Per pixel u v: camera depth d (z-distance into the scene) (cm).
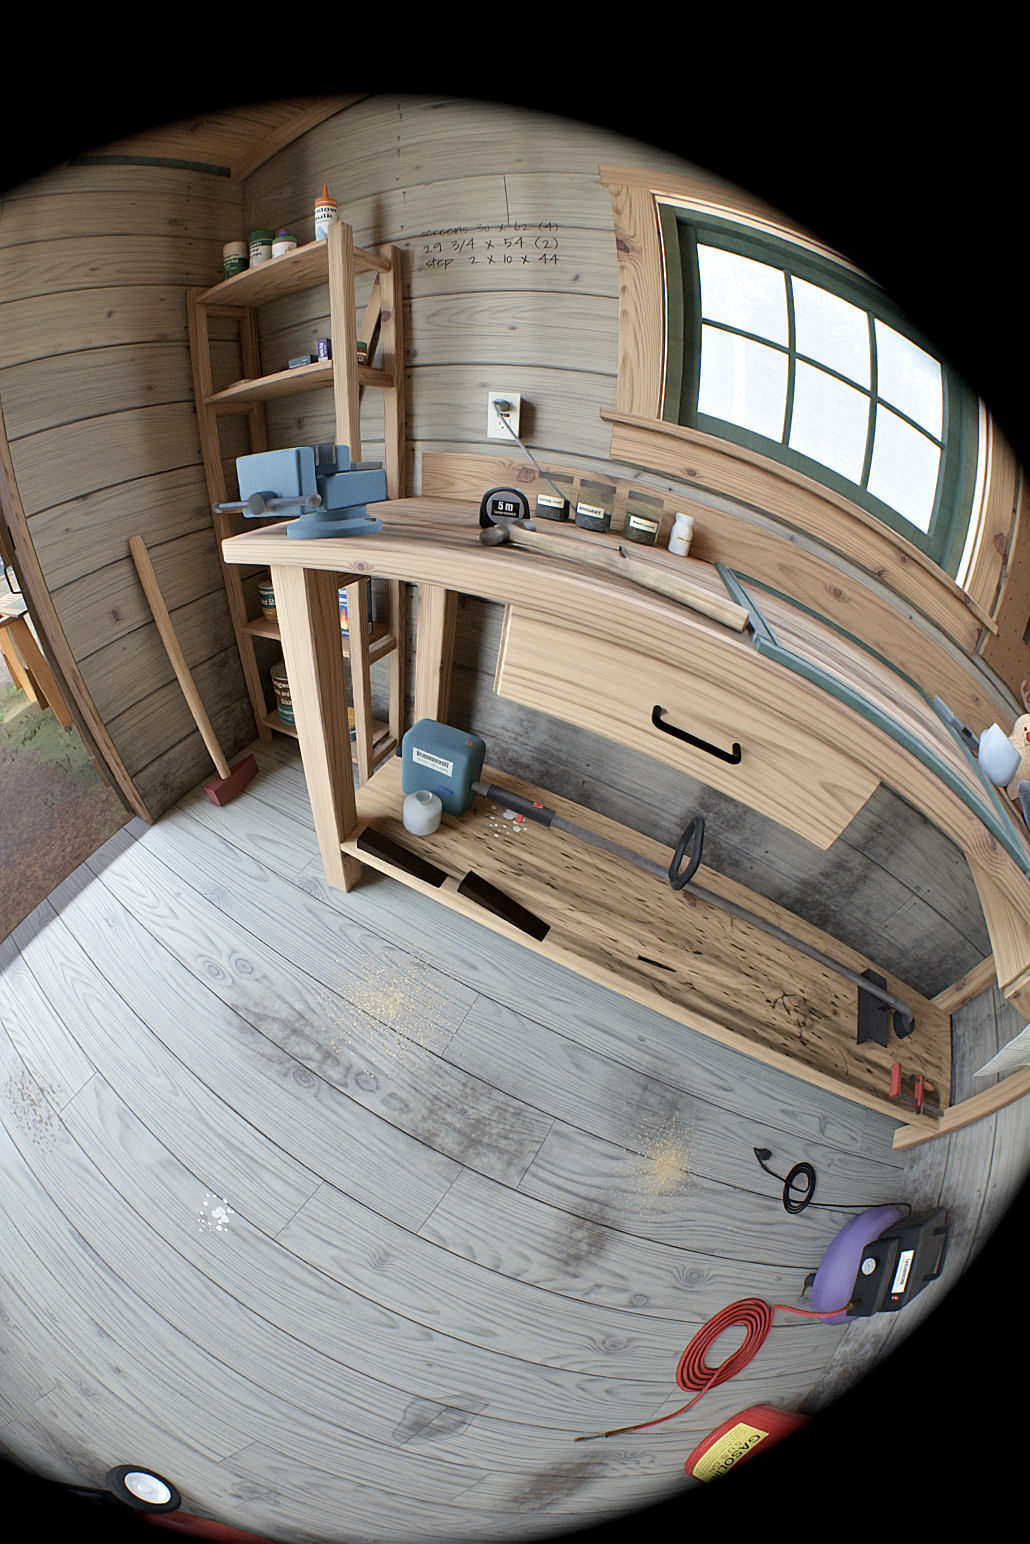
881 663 38.0
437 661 104.6
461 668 117.6
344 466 38.3
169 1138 72.6
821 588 43.2
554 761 120.5
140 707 113.1
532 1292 47.5
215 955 104.7
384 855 94.8
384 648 114.8
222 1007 95.3
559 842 98.9
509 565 35.7
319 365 52.7
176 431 73.3
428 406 67.3
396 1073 84.9
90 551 76.4
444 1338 41.6
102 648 94.4
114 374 48.9
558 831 101.2
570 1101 77.2
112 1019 91.1
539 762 123.2
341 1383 32.9
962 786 13.9
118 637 96.3
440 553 38.2
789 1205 42.2
